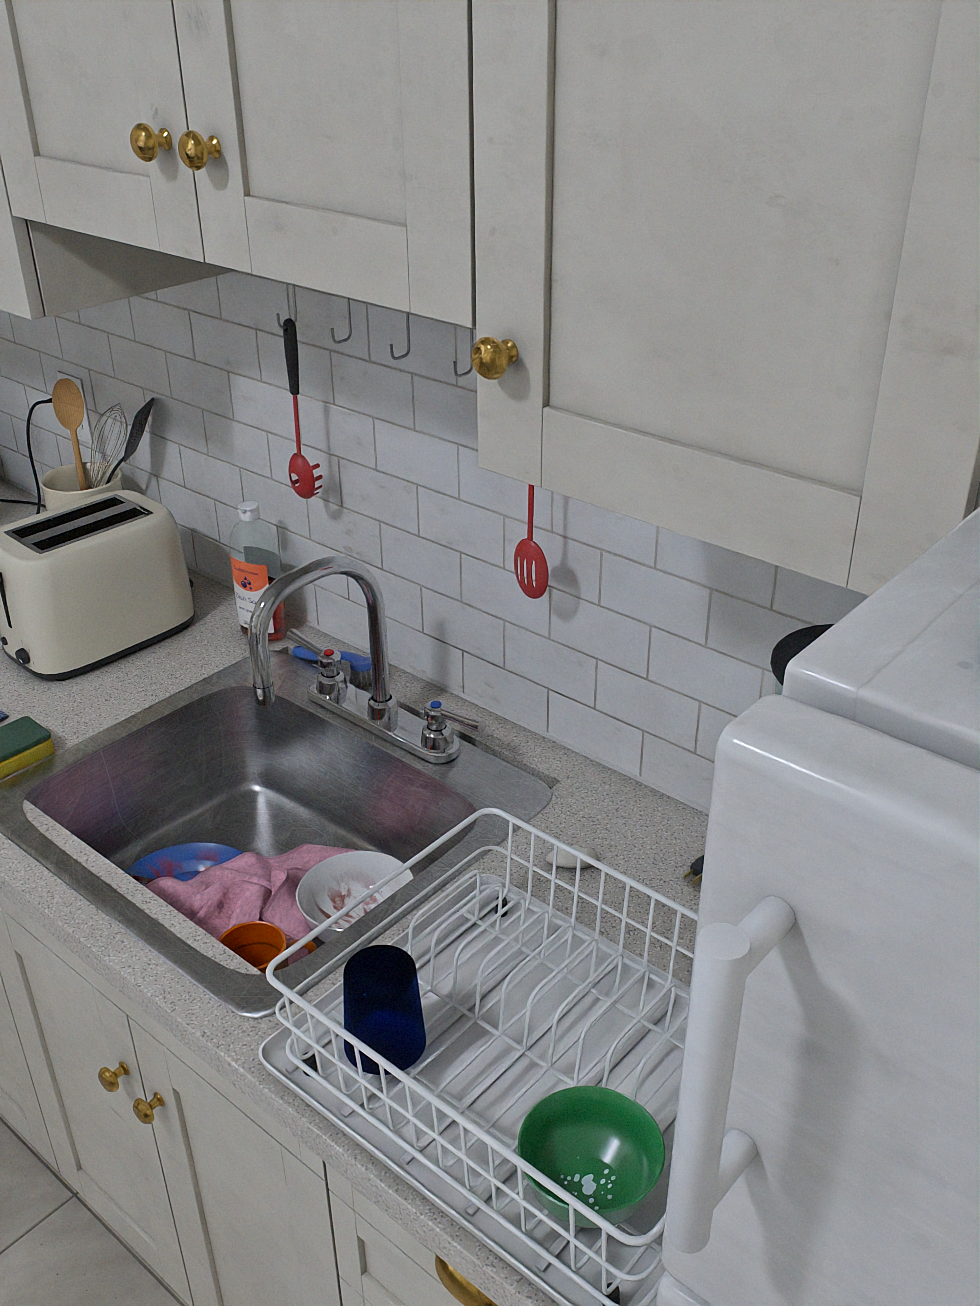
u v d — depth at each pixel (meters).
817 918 0.538
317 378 1.651
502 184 0.920
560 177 0.893
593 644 1.509
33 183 1.333
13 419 2.269
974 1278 0.564
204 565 2.033
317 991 1.250
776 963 0.566
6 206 1.387
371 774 1.642
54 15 1.205
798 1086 0.590
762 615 1.322
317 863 1.678
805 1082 0.586
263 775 1.810
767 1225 0.650
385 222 1.018
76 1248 1.988
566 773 1.563
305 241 1.087
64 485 2.037
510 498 1.502
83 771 1.601
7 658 1.815
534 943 1.295
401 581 1.707
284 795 1.799
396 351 1.530
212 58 1.071
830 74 0.737
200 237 1.182
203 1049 1.207
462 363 1.464
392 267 1.029
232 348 1.748
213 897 1.555
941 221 0.721
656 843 1.445
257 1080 1.155
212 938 1.316
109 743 1.623
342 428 1.659
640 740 1.522
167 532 1.796
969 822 0.479
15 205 1.374
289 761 1.764
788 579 1.282
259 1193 1.433
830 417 0.828
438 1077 1.152
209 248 1.179
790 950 0.557
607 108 0.845
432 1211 1.037
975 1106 0.522
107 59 1.178
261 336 1.694
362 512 1.703
